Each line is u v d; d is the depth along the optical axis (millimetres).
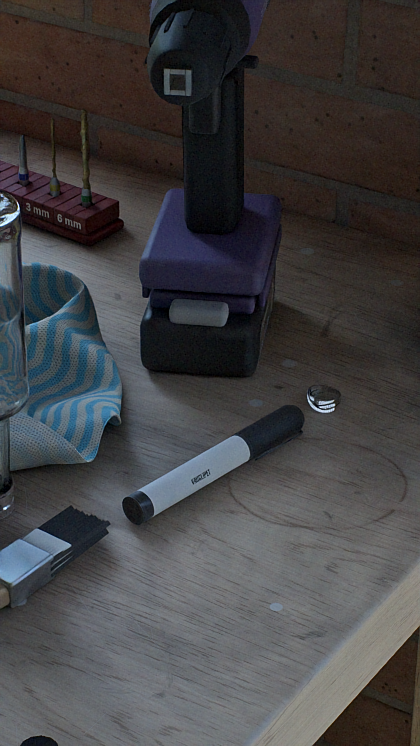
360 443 1103
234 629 952
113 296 1259
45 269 1207
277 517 1038
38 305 1210
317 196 1361
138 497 1023
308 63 1316
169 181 1417
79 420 1091
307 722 933
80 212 1321
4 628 952
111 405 1107
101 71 1425
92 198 1341
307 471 1077
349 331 1219
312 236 1338
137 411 1133
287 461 1086
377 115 1303
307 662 930
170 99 1003
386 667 1530
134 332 1217
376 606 971
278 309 1244
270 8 1314
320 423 1122
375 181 1327
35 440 1056
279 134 1357
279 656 934
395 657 1519
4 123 1505
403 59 1272
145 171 1432
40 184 1361
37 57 1456
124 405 1139
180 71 988
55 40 1438
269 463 1084
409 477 1072
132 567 997
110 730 886
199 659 932
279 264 1300
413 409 1136
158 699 906
